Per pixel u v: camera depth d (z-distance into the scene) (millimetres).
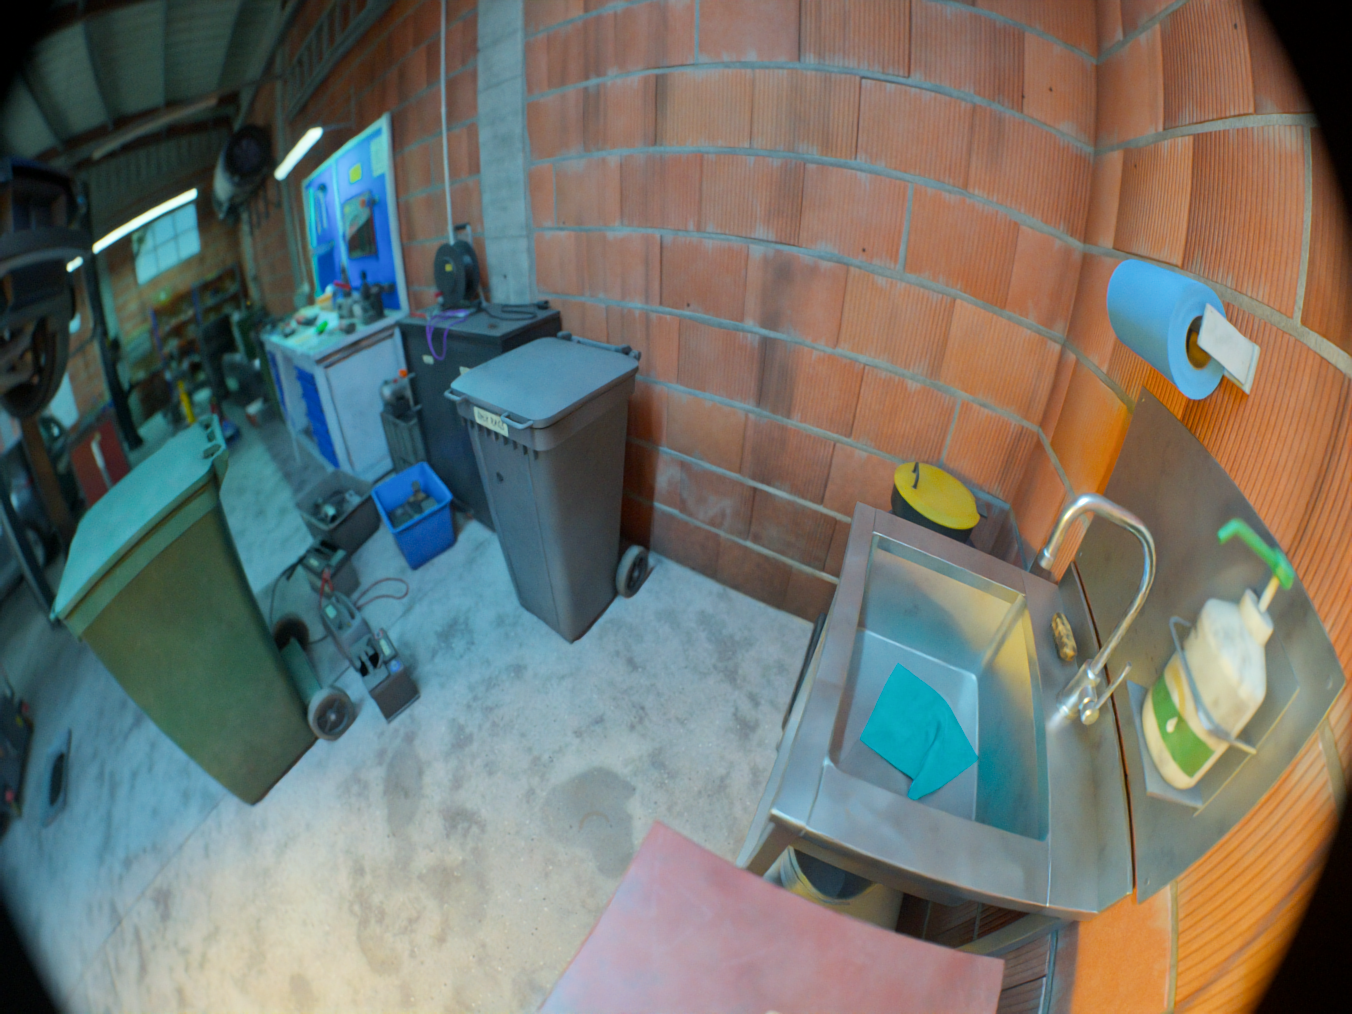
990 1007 183
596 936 305
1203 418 243
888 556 796
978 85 641
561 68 1208
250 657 896
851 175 966
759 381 1417
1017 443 996
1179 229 248
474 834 1082
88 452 1404
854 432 1305
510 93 1328
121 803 554
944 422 1117
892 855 361
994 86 614
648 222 1358
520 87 1299
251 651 898
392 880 911
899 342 1106
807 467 1454
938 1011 204
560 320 1755
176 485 609
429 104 1557
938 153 802
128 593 481
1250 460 138
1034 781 408
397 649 1577
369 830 1011
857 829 392
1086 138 507
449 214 1792
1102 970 143
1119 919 166
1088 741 390
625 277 1505
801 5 775
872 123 863
